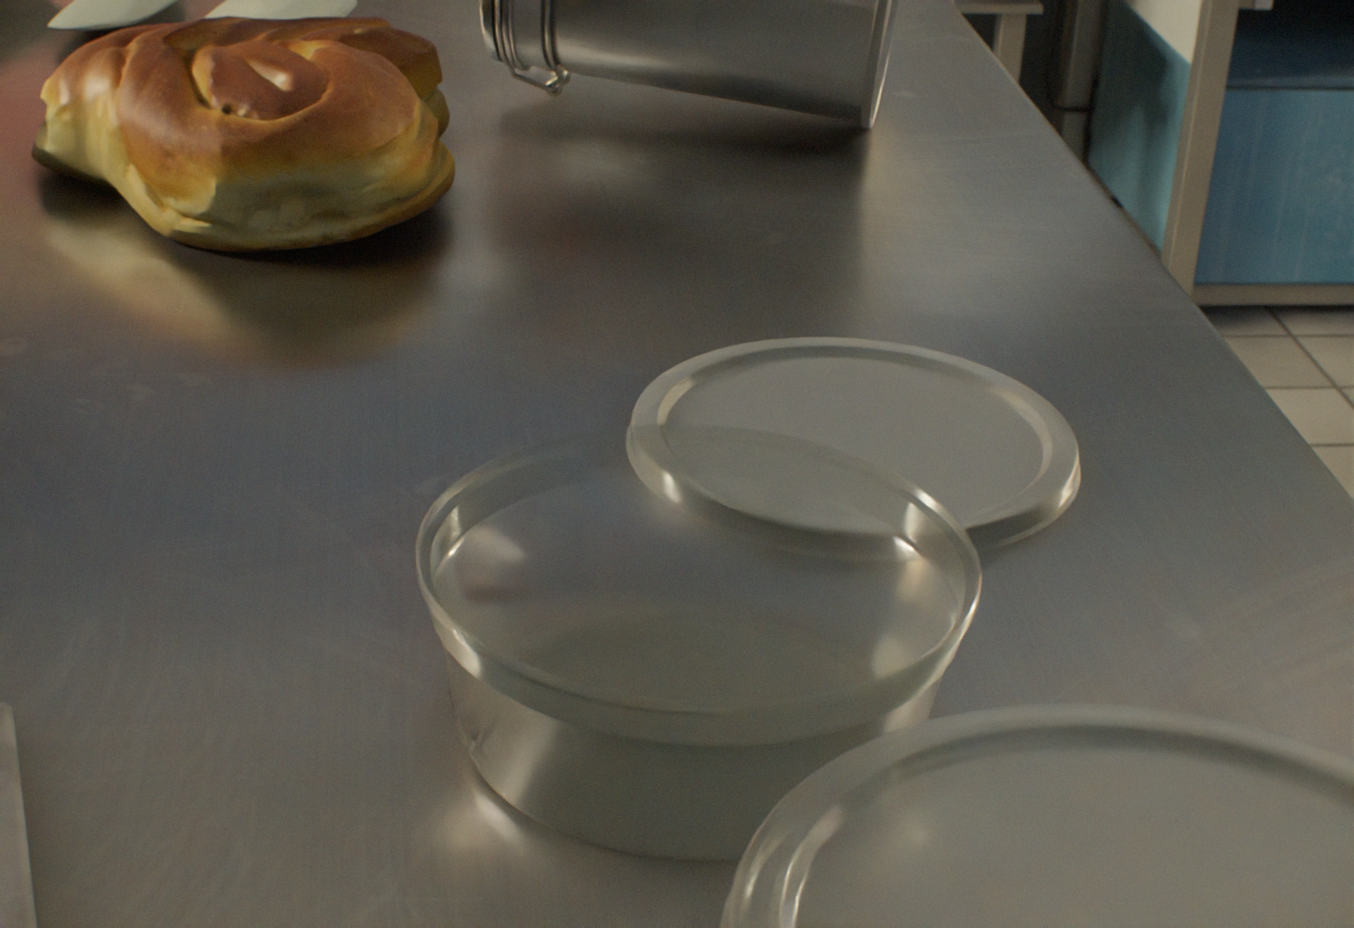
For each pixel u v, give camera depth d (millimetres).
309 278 693
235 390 621
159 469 578
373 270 701
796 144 823
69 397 613
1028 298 703
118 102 723
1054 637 523
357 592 528
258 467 581
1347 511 585
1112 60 3194
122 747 468
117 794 454
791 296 697
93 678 491
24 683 488
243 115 700
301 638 509
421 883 433
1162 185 2995
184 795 455
